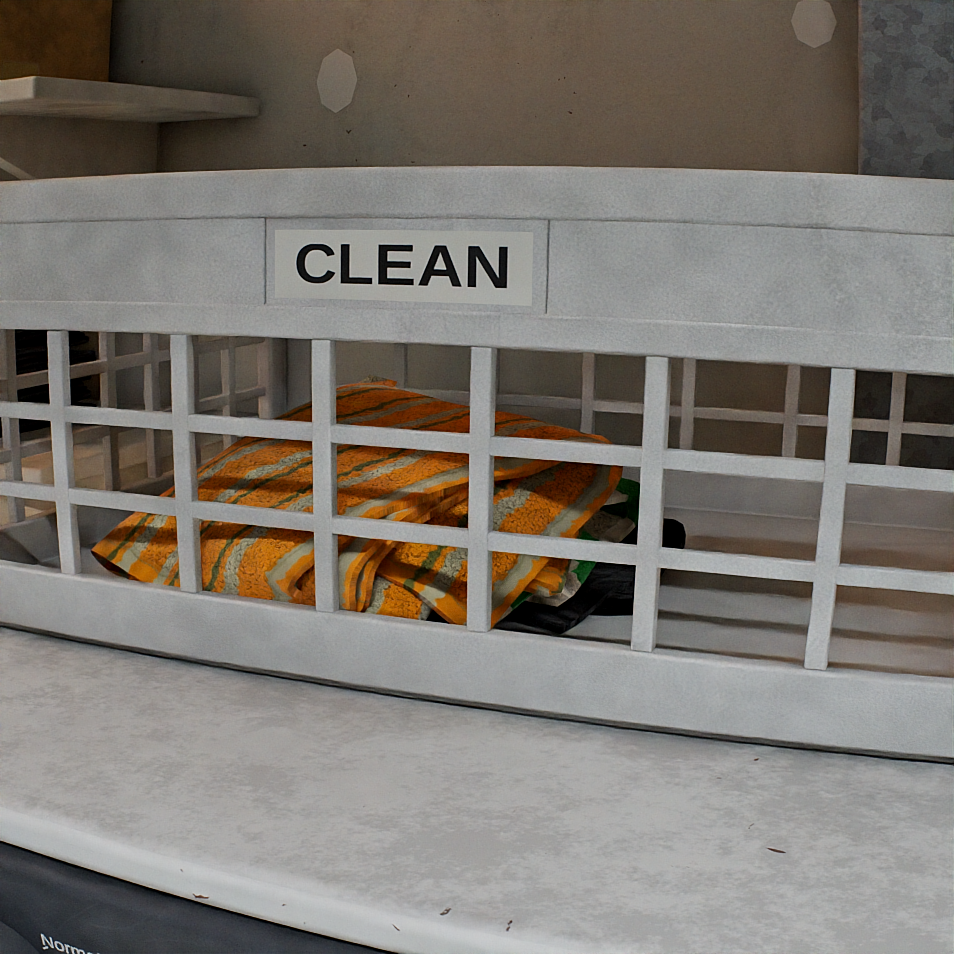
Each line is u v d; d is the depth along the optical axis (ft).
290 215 1.604
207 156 3.821
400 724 1.641
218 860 1.262
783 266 1.416
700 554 1.528
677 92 3.255
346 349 3.784
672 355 1.482
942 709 1.457
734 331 1.449
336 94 3.613
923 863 1.243
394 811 1.389
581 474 1.995
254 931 1.247
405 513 1.783
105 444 2.400
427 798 1.425
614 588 2.007
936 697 1.457
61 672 1.783
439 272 1.556
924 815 1.357
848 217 1.371
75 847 1.316
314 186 1.581
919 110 2.859
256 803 1.398
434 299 1.566
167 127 3.853
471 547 1.625
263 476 1.896
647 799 1.424
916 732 1.474
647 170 1.439
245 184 1.614
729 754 1.547
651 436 1.514
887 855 1.267
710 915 1.160
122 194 1.680
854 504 2.583
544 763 1.525
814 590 1.487
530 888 1.219
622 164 3.357
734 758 1.535
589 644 1.607
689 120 3.262
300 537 1.760
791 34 3.106
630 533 2.162
